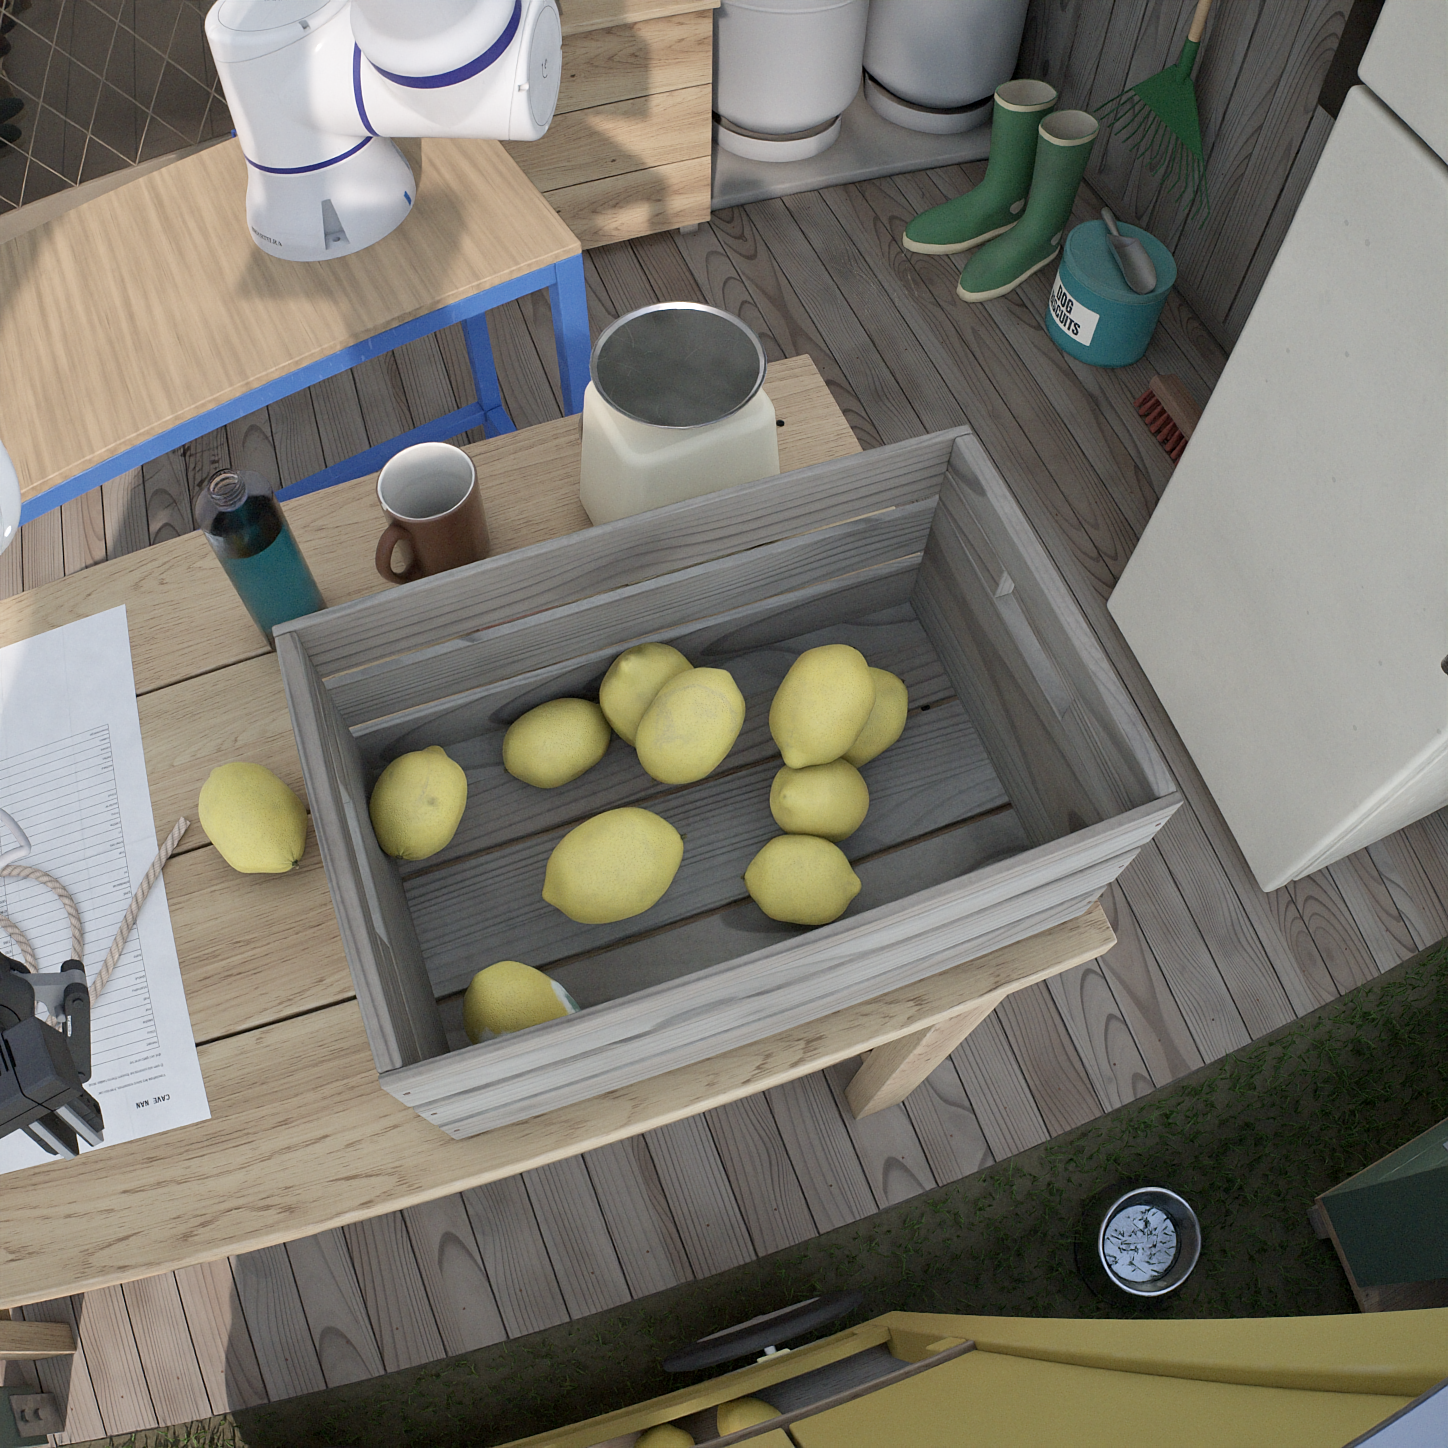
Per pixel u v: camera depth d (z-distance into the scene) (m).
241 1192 0.775
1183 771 1.849
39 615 0.995
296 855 0.854
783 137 2.521
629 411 0.849
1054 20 2.382
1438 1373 0.247
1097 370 2.244
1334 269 1.163
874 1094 1.424
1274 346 1.313
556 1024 0.619
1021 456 2.138
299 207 1.194
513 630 0.822
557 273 1.272
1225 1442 0.305
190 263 1.252
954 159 2.518
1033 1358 0.629
